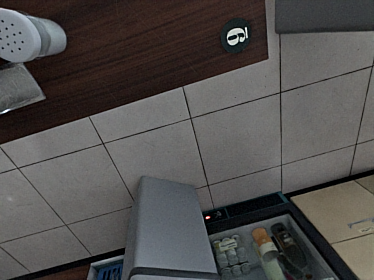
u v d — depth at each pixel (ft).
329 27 2.147
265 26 0.918
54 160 3.827
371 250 3.289
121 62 0.922
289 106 3.836
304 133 4.174
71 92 0.961
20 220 4.439
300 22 2.541
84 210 4.507
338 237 3.586
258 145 4.189
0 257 4.928
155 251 2.765
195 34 0.901
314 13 2.292
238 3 0.863
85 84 0.950
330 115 4.034
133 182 4.286
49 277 4.870
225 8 0.866
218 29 0.902
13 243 4.751
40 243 4.851
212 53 0.948
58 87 0.943
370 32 3.346
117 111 3.508
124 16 0.840
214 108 3.684
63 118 1.016
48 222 4.558
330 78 3.657
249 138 4.081
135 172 4.168
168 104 3.550
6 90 0.910
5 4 0.778
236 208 4.639
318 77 3.622
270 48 3.290
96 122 3.561
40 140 3.604
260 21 0.905
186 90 3.467
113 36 0.870
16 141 3.564
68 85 0.944
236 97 3.630
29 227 4.566
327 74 3.614
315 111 3.952
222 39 0.922
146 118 3.629
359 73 3.673
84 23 0.836
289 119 3.973
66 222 4.620
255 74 3.468
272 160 4.423
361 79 3.735
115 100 1.002
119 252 5.180
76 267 5.128
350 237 3.535
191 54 0.939
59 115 1.007
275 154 4.352
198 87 3.465
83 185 4.178
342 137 4.335
